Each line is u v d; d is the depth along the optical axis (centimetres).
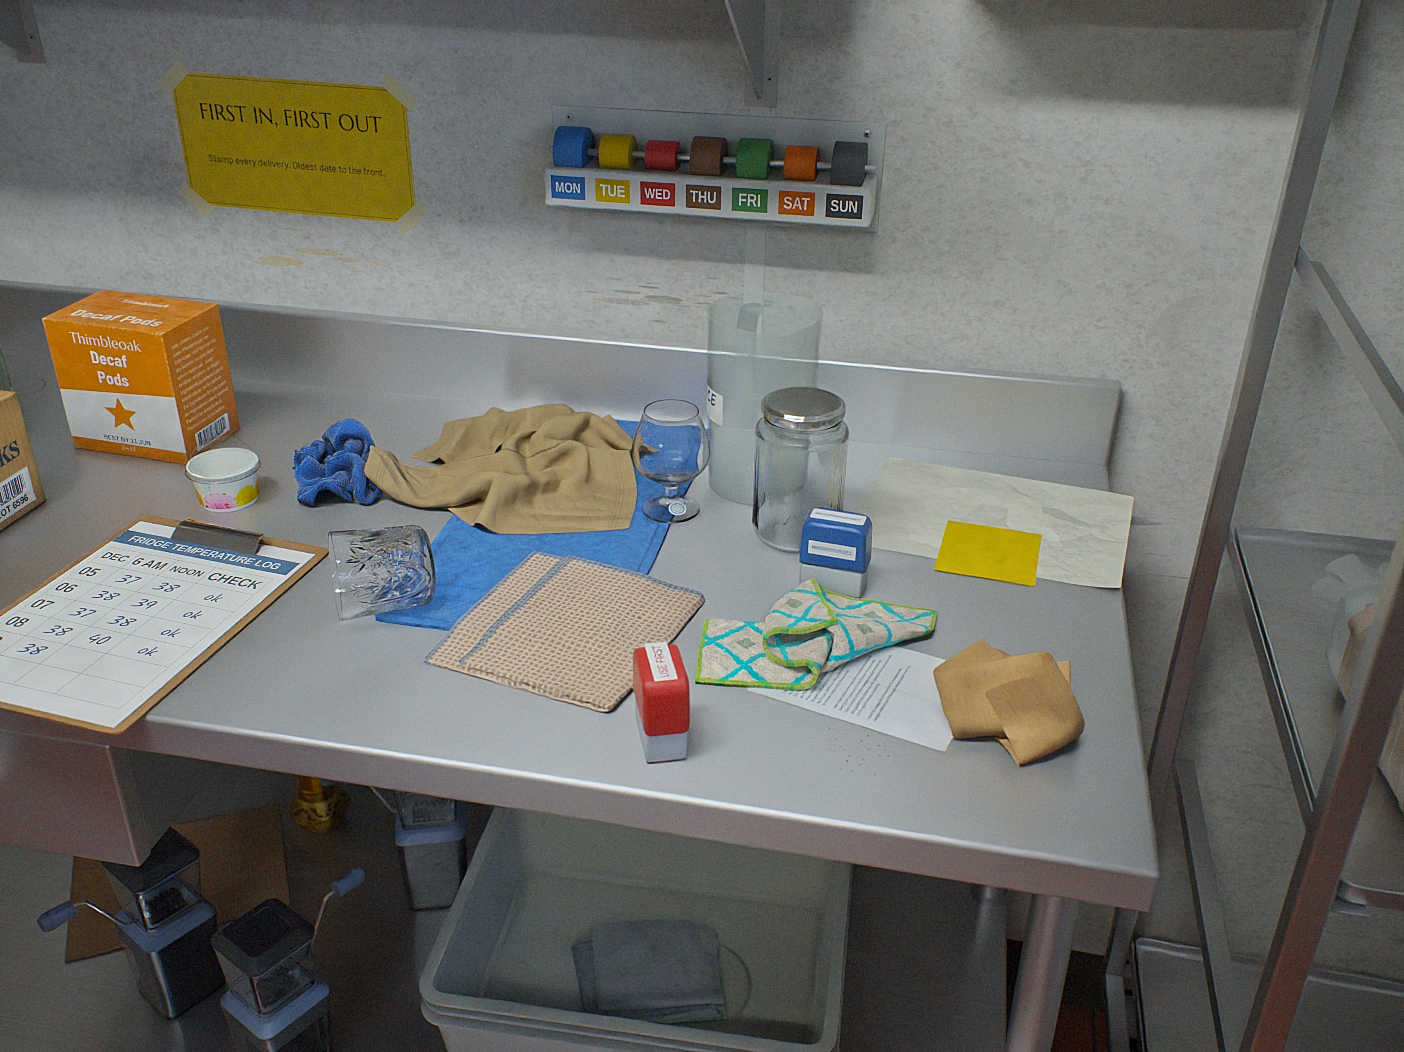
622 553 133.9
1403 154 133.7
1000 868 98.3
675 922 169.6
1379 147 133.9
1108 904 97.7
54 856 187.0
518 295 162.4
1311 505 153.2
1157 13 132.3
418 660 117.9
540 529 137.7
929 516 142.0
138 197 167.4
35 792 119.3
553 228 157.1
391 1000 165.0
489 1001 144.2
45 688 112.9
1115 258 144.6
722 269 155.0
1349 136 134.0
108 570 129.9
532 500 142.1
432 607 124.7
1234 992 134.6
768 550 135.5
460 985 155.2
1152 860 96.6
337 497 144.9
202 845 188.1
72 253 173.6
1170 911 186.0
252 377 173.1
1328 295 120.0
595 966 163.3
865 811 100.9
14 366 176.4
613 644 118.1
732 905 174.2
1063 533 139.0
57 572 130.7
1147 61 134.6
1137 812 101.1
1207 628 163.7
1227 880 181.3
